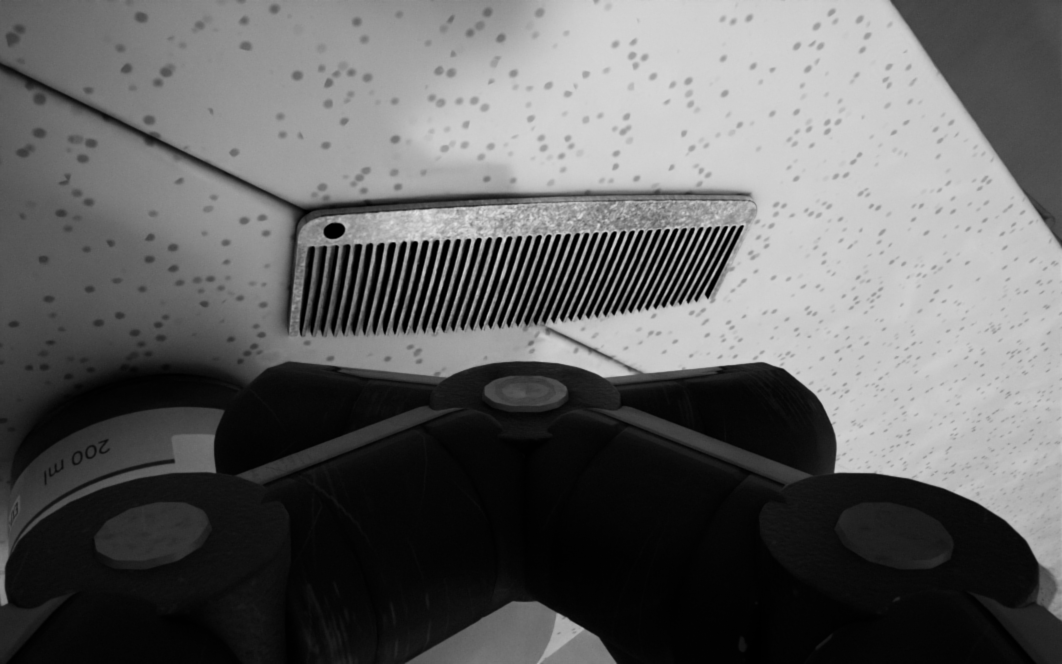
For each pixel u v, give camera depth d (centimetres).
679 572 6.7
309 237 17.3
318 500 6.8
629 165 19.2
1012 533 6.3
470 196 18.3
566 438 7.7
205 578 5.9
